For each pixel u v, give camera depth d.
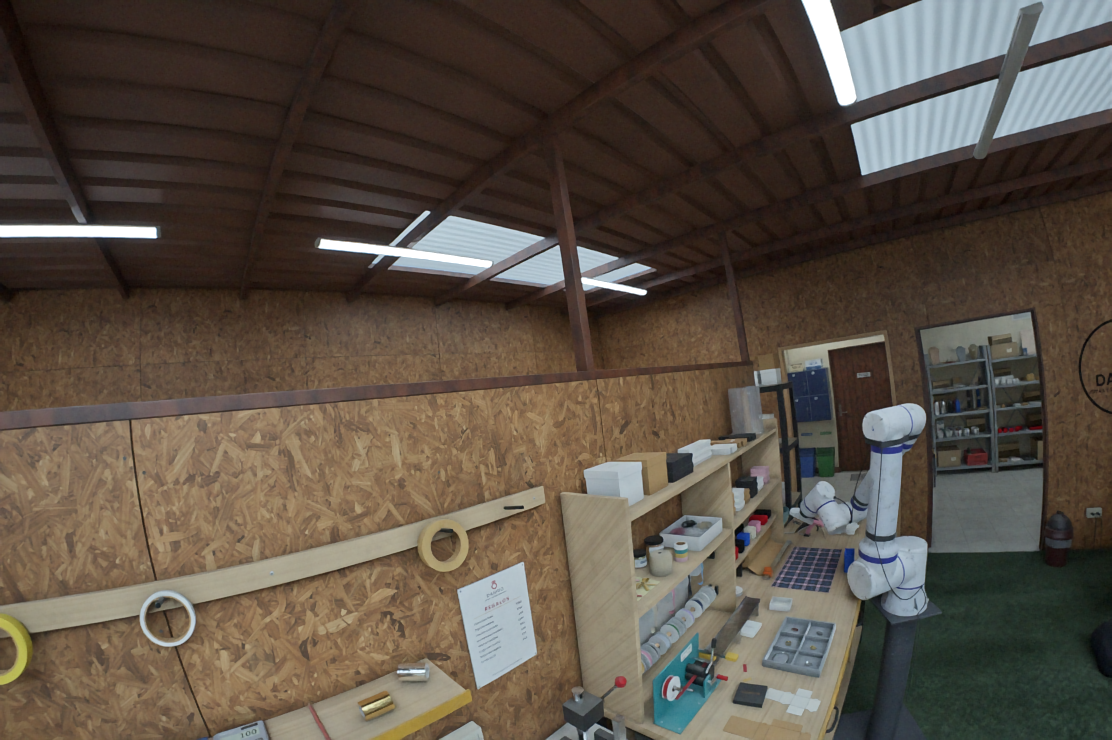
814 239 2.776
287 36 0.789
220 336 2.424
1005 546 2.144
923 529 2.659
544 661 1.033
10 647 0.281
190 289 2.288
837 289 3.215
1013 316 3.588
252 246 1.824
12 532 0.327
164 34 0.619
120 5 0.482
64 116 0.694
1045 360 1.884
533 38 0.986
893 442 1.096
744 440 1.682
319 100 1.076
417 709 0.617
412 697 0.654
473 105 1.267
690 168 1.840
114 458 0.470
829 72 0.983
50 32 0.441
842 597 1.311
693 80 1.198
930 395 4.318
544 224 2.418
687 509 1.607
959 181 1.759
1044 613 1.304
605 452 1.321
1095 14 0.451
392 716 0.594
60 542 0.382
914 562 1.119
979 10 0.645
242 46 0.766
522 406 1.100
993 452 3.633
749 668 1.081
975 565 2.116
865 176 1.828
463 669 0.859
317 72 0.883
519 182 1.873
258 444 0.649
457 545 0.865
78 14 0.441
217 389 2.379
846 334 3.189
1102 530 1.459
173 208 1.398
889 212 2.312
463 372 3.850
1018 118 1.096
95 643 0.382
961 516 2.954
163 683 0.442
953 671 1.331
